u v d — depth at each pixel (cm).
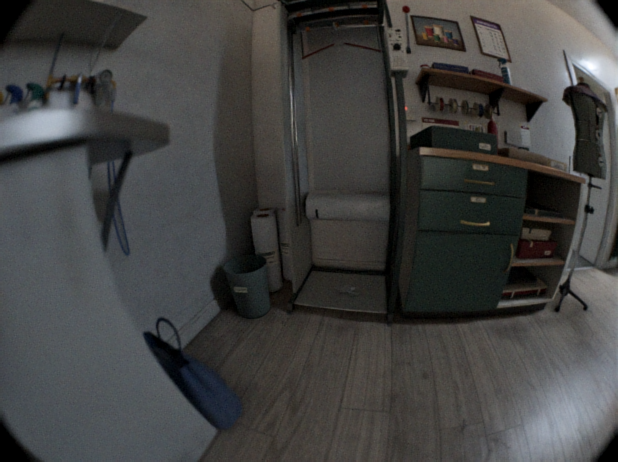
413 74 100.5
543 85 63.5
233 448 40.0
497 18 56.0
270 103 131.5
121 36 29.0
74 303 15.3
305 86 121.7
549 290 70.7
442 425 41.5
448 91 97.3
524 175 58.2
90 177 41.2
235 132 121.7
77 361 13.0
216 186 110.7
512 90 67.7
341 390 65.1
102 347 18.3
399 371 69.8
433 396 54.4
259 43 116.5
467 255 77.1
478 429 33.8
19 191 6.8
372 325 99.6
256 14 106.6
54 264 12.8
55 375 8.1
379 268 147.5
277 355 83.9
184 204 88.6
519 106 80.7
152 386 25.8
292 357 82.8
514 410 32.6
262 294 107.7
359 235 145.0
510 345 62.7
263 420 52.5
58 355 10.0
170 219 80.8
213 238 110.8
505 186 63.2
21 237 7.5
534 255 71.4
